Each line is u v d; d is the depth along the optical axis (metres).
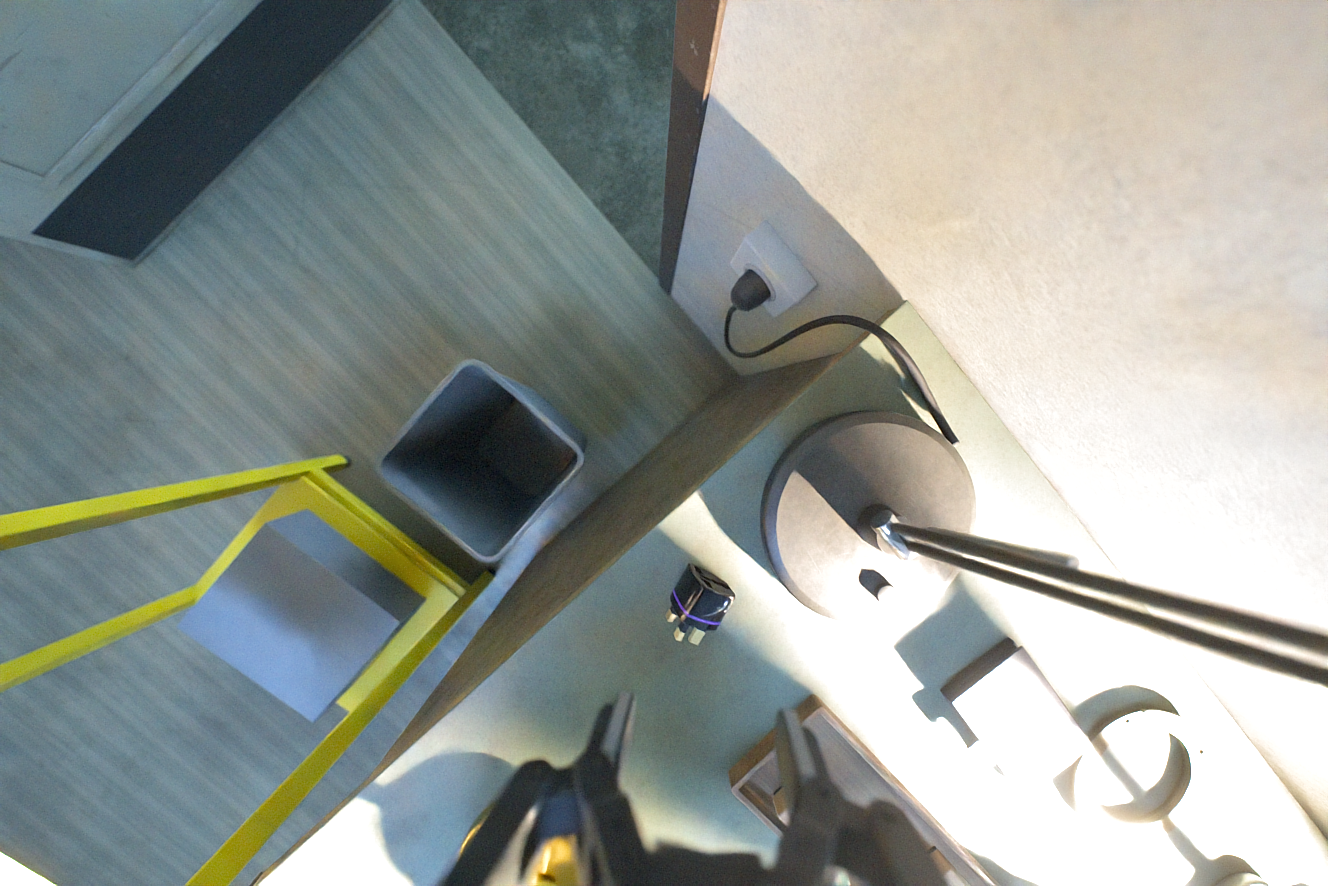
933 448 0.324
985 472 0.352
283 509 0.893
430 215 1.000
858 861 0.134
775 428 0.337
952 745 0.373
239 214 0.972
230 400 1.007
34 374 0.974
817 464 0.320
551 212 1.017
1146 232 0.183
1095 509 0.342
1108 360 0.240
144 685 1.052
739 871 0.115
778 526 0.325
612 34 0.992
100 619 1.031
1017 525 0.359
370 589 0.843
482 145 0.994
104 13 0.664
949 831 0.381
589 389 1.061
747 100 0.326
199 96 0.820
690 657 0.350
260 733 1.082
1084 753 0.374
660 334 1.060
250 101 0.885
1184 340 0.202
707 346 1.071
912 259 0.306
